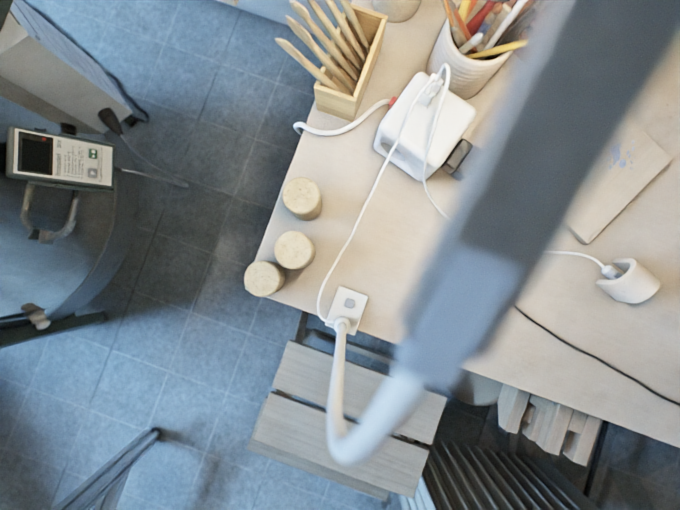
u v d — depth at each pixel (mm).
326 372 900
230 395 1390
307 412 896
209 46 1446
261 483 1377
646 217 569
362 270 566
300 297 564
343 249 547
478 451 1242
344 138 574
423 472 1092
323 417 895
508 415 701
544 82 79
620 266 557
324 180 572
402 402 124
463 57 470
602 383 559
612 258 566
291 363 901
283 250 485
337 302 558
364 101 577
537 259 93
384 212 570
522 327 562
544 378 559
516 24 437
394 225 569
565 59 77
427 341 105
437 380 109
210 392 1391
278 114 1434
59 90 878
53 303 1042
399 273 566
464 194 90
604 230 568
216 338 1399
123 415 1387
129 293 1406
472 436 1383
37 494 1376
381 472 890
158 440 1383
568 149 83
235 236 1415
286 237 486
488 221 91
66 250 947
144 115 1435
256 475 1378
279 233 568
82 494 999
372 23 523
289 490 1376
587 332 562
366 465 891
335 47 513
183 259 1411
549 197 87
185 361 1395
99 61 1444
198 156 1428
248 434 1384
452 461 1119
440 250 96
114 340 1399
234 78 1440
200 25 1449
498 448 1381
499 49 470
